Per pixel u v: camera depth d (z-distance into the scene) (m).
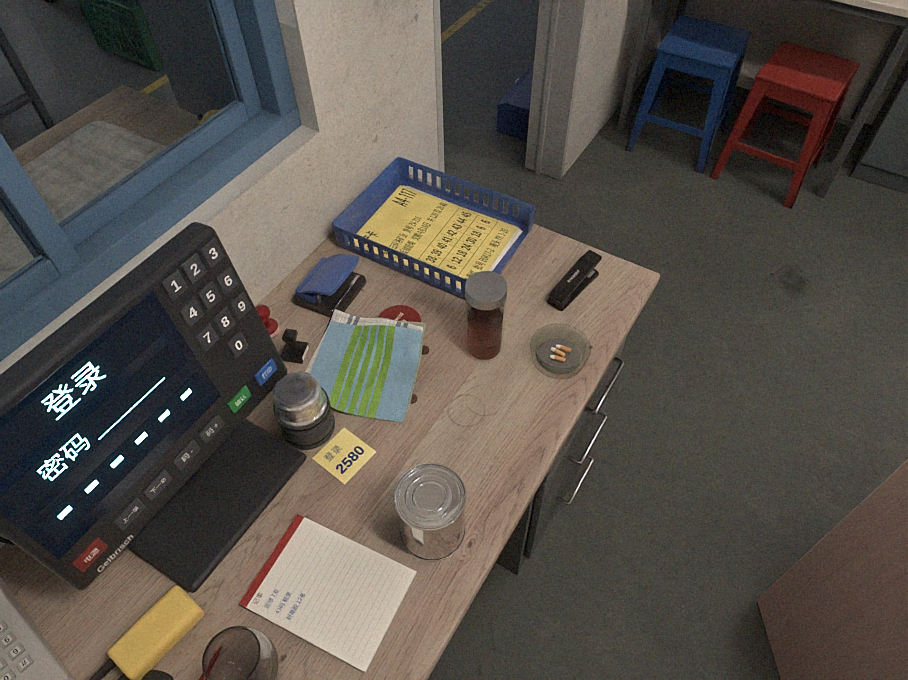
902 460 1.967
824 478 1.932
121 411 0.869
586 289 1.361
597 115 2.831
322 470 1.116
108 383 0.842
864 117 2.392
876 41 2.744
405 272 1.378
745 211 2.627
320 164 1.333
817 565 1.427
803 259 2.466
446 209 1.496
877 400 2.093
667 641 1.664
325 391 1.128
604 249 2.502
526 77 2.938
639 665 1.631
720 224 2.583
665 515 1.864
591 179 2.750
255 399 1.075
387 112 1.462
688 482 1.925
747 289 2.377
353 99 1.339
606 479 1.931
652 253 2.488
